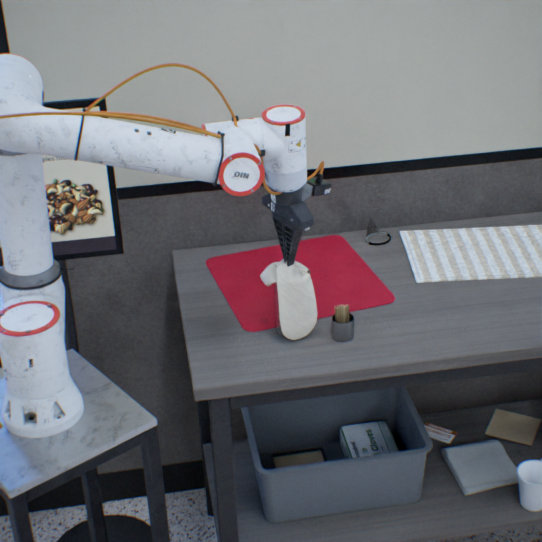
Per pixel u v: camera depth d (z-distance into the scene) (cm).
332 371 193.6
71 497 276.6
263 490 228.8
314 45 228.8
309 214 186.6
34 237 181.5
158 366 261.8
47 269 186.3
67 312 223.6
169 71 225.8
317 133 239.1
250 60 227.8
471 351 198.2
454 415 267.1
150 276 249.0
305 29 226.7
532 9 233.7
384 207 251.2
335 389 199.1
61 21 216.5
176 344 259.6
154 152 163.8
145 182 237.4
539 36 237.2
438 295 217.6
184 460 277.7
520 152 250.6
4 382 196.7
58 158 206.9
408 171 247.6
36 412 180.1
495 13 232.6
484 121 245.2
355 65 232.7
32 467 173.8
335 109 237.0
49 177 208.5
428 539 228.7
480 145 248.0
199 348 202.1
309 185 190.6
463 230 243.7
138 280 248.9
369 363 195.6
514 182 254.3
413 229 245.9
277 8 223.3
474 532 230.2
